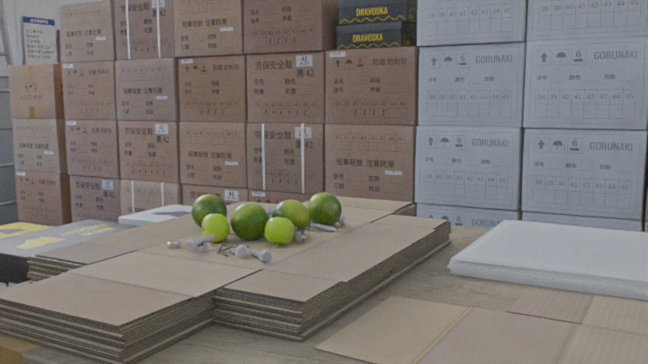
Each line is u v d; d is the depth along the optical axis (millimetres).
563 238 1010
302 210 930
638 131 2125
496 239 1006
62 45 3446
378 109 2577
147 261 814
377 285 819
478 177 2402
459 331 673
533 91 2265
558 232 1053
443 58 2427
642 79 2089
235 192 2999
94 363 603
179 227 1024
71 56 3422
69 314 618
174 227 1024
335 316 708
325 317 698
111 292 686
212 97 2997
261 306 667
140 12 3150
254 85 2871
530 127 2288
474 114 2394
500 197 2371
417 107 2523
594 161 2202
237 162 2961
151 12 3115
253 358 612
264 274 751
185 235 965
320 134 2718
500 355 610
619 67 2119
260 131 2868
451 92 2427
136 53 3197
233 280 728
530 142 2301
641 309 737
